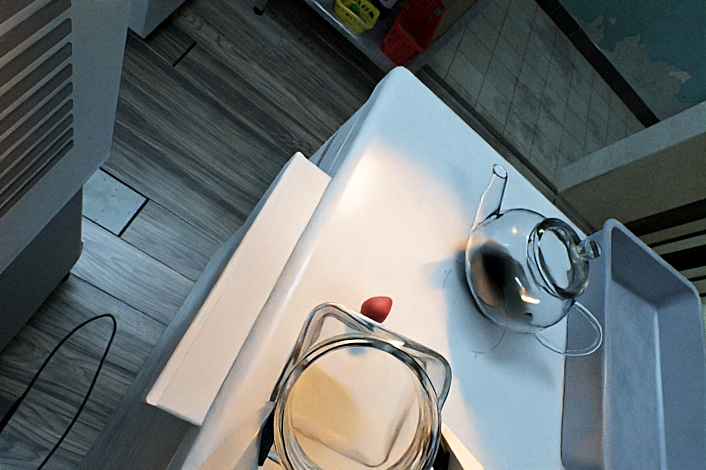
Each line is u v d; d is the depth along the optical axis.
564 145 2.427
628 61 2.835
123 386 0.999
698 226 2.096
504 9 2.494
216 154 1.284
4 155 0.317
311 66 1.580
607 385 0.442
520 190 0.558
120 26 0.354
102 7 0.309
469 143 0.527
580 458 0.438
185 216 1.185
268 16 1.536
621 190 2.090
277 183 0.389
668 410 0.580
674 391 0.585
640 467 0.529
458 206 0.484
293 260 0.365
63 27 0.277
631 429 0.541
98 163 0.549
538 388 0.473
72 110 0.374
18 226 0.433
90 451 0.850
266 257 0.362
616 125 2.888
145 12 1.085
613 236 0.564
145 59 1.246
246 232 0.361
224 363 0.320
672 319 0.631
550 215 0.580
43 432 0.901
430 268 0.436
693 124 1.780
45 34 0.268
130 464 0.447
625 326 0.600
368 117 0.460
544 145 2.309
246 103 1.388
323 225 0.383
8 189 0.355
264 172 1.355
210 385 0.311
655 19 2.592
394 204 0.434
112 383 0.989
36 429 0.897
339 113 1.590
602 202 2.191
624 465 0.513
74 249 0.789
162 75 1.261
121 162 1.133
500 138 2.099
